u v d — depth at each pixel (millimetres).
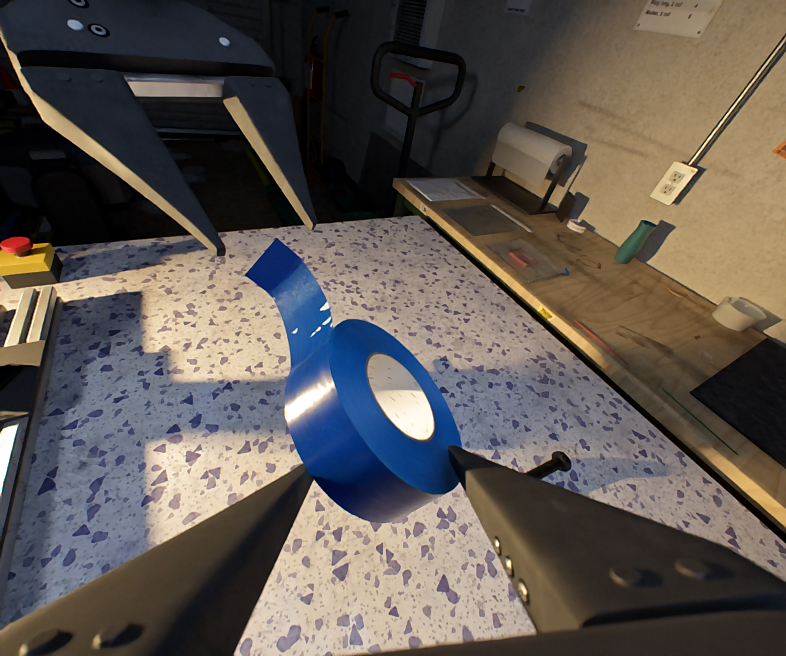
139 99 182
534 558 64
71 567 353
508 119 1515
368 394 141
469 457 130
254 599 78
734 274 966
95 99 149
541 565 62
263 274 181
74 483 408
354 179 3061
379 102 2425
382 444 126
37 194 1242
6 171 1230
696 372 749
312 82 3143
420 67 1960
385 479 122
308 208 190
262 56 206
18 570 344
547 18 1274
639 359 749
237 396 532
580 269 1027
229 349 598
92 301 625
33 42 140
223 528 88
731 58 884
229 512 98
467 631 369
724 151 932
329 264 847
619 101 1126
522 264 978
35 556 354
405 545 420
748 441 623
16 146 1229
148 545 377
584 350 774
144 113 159
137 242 780
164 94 181
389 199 2478
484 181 1475
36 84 139
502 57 1476
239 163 3175
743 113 886
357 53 2552
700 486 555
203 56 183
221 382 546
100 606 61
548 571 60
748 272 940
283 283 183
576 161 1290
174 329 610
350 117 2874
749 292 947
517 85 1440
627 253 1083
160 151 156
